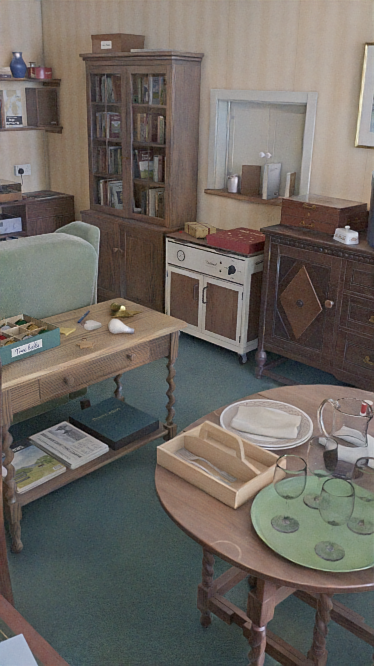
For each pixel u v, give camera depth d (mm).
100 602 2103
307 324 3401
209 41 3989
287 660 1755
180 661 1891
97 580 2197
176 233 4072
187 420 3272
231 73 3932
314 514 1437
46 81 5055
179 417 3299
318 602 1619
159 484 1540
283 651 1769
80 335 2435
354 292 3144
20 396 2124
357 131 3413
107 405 2870
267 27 3666
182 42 4147
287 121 3851
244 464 1527
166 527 2473
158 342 2554
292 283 3403
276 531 1379
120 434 2635
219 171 4242
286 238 3336
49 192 5419
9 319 2404
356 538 1362
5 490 2325
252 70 3816
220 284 3811
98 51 4323
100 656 1900
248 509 1456
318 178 3684
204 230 3963
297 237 3272
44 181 5589
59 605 2085
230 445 1687
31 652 1024
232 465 1558
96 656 1900
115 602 2104
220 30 3907
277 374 3665
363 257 3057
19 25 5012
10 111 5037
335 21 3362
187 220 4364
